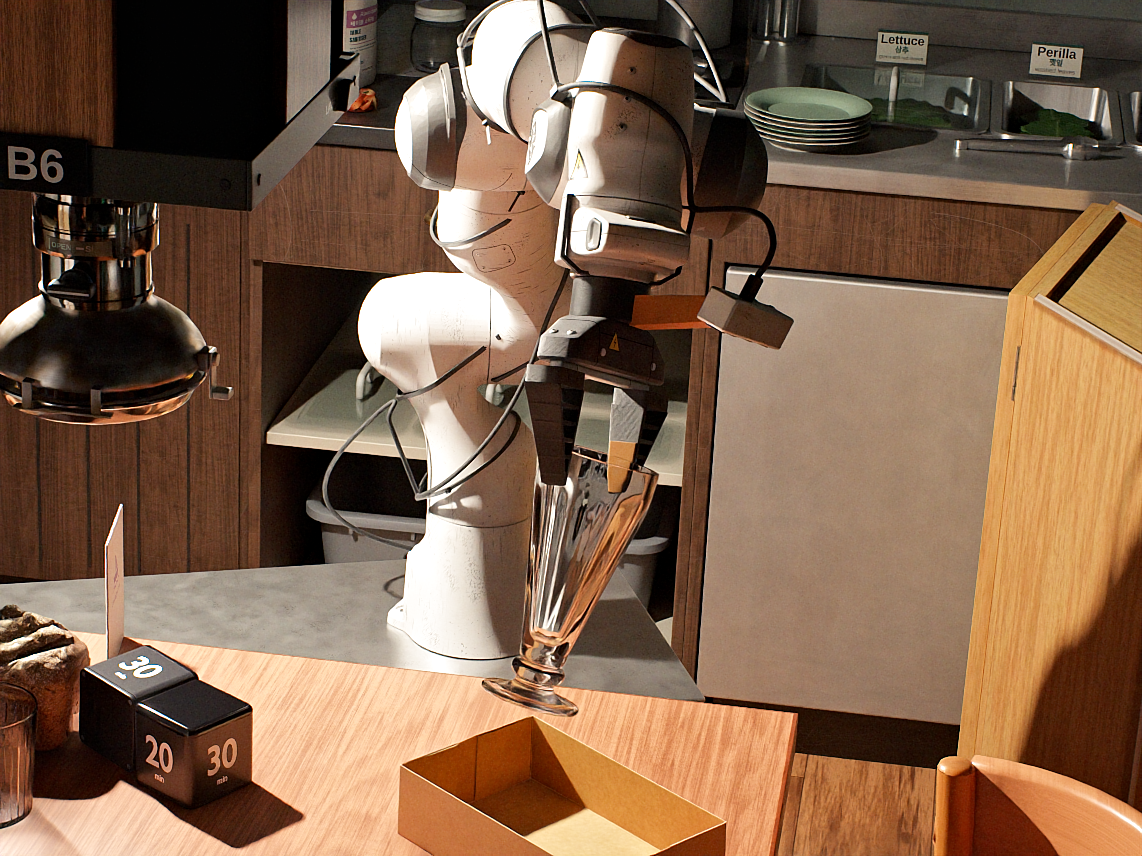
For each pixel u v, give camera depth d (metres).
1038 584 3.054
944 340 3.533
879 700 3.728
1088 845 2.157
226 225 3.808
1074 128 3.740
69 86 1.473
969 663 3.201
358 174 3.587
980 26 4.105
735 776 2.243
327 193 3.603
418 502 4.259
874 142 3.586
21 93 1.479
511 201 2.562
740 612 3.714
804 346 3.566
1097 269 3.146
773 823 2.174
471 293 2.700
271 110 1.539
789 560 3.676
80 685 2.218
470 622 2.794
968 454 3.583
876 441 3.597
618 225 1.908
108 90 1.470
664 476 3.712
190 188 1.482
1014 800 2.198
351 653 2.800
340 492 4.077
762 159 2.079
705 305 1.900
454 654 2.801
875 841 3.645
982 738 3.203
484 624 2.795
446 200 2.594
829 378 3.576
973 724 3.224
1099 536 2.928
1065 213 3.457
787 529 3.661
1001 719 3.158
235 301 3.846
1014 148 3.560
